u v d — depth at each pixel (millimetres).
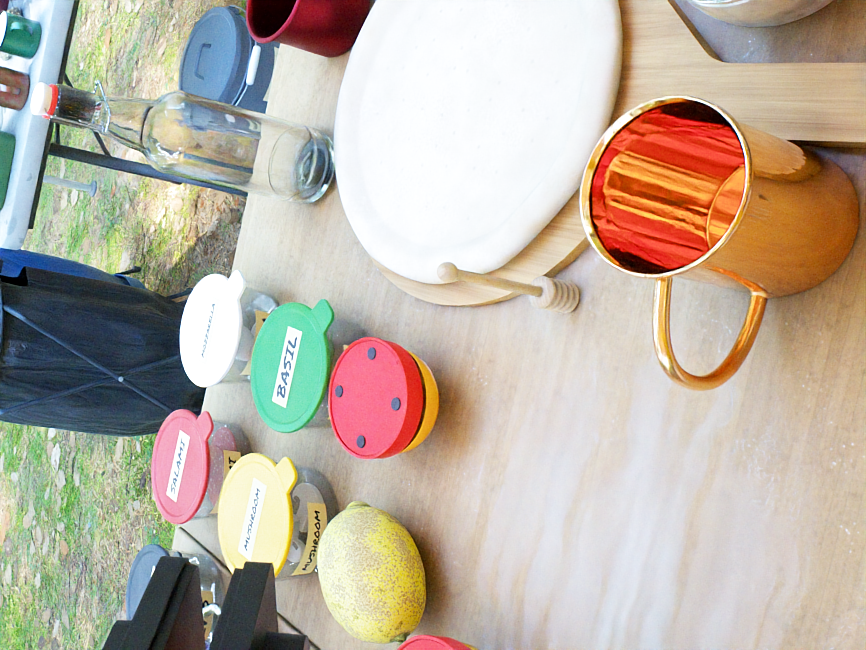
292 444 847
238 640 158
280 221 920
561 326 620
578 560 582
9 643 3537
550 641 590
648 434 556
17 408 2083
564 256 616
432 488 695
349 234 825
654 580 539
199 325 911
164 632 164
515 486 632
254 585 173
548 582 598
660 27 580
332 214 851
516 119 662
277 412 780
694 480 528
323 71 898
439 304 719
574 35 629
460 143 707
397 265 731
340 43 854
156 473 937
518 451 634
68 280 2283
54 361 2130
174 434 919
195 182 2279
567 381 610
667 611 529
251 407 912
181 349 931
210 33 2366
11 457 3823
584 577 577
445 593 669
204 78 2356
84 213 3575
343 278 823
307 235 878
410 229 738
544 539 606
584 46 618
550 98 639
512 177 657
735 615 498
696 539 522
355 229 783
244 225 975
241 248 973
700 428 530
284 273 900
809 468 478
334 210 849
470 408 676
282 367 783
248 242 964
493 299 663
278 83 963
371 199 783
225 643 157
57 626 3197
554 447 610
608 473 574
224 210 2686
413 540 703
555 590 593
